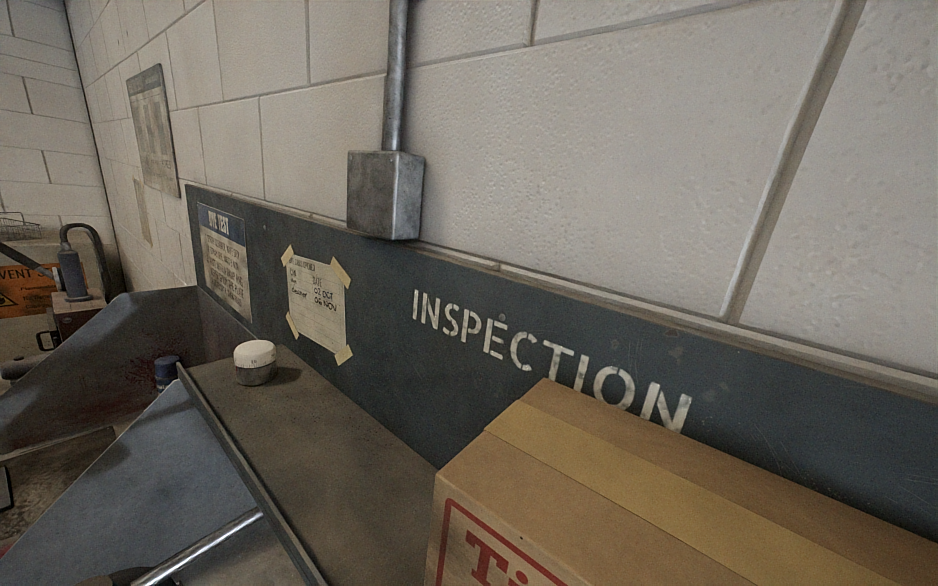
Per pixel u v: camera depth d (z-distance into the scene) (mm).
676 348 246
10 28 1987
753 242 231
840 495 204
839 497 204
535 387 272
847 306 207
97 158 2354
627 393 273
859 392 192
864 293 202
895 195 190
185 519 711
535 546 149
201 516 734
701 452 218
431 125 394
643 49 251
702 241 247
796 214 214
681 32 236
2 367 1287
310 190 595
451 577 187
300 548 318
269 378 581
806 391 205
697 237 249
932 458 180
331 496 390
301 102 569
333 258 527
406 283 428
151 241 1621
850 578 152
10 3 1963
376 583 312
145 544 669
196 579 678
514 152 332
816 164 206
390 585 311
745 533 166
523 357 333
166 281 1573
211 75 809
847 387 195
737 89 222
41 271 1300
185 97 961
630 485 185
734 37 220
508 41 318
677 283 262
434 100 386
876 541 172
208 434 698
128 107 1469
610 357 278
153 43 1067
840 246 205
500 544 161
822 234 209
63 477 853
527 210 333
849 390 194
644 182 265
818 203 208
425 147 406
